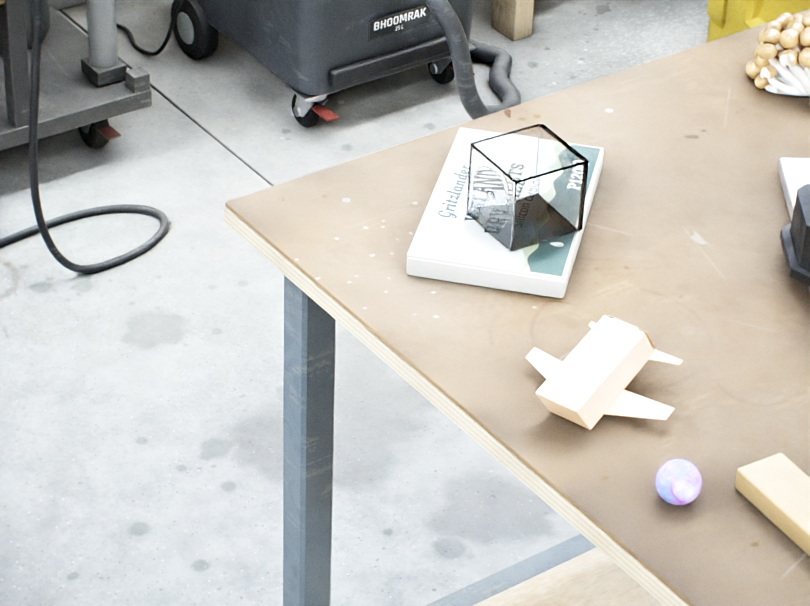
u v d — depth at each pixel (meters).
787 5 3.859
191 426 3.072
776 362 1.885
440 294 1.952
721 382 1.858
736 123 2.227
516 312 1.933
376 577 2.825
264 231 2.027
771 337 1.916
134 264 3.404
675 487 1.698
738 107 2.255
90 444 3.030
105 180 3.606
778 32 2.257
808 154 2.181
